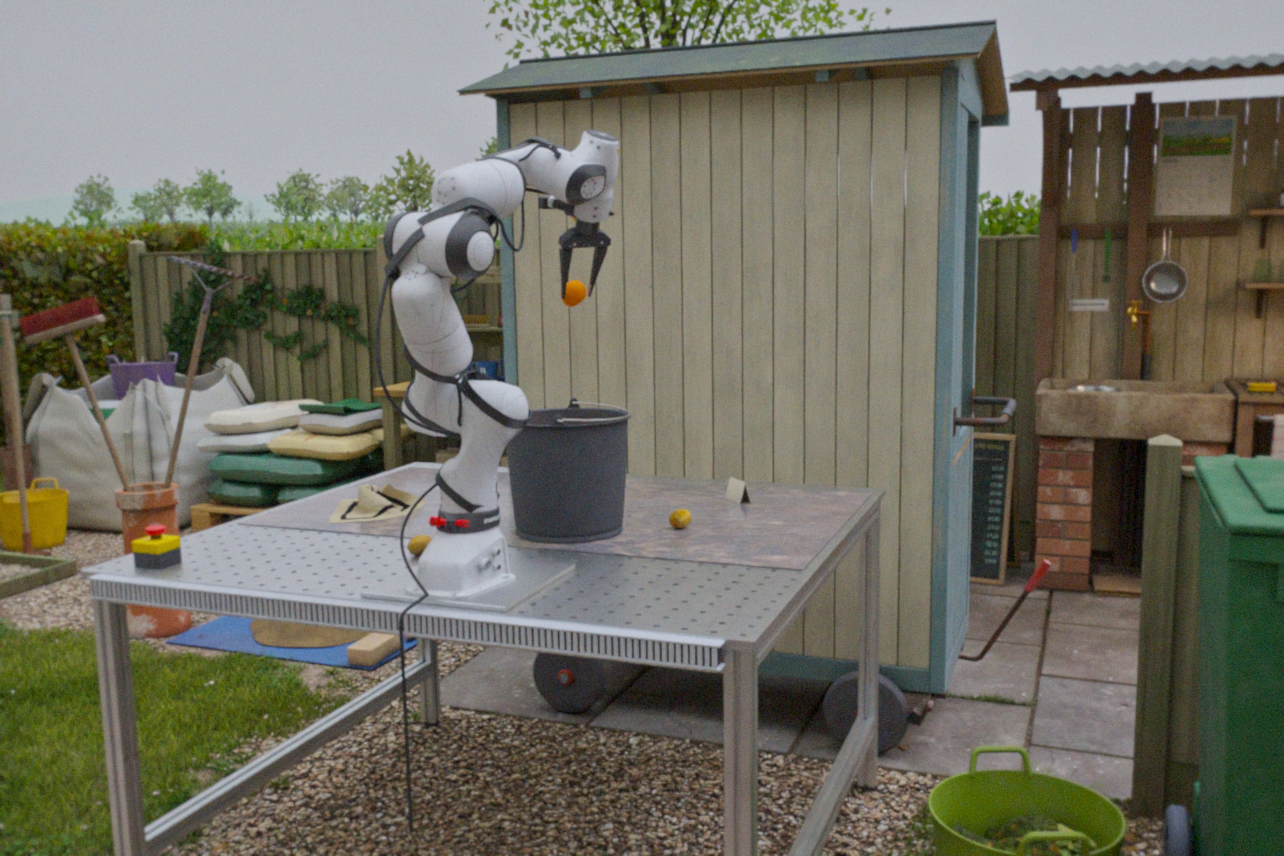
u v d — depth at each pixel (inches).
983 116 155.30
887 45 128.46
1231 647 79.71
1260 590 77.50
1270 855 80.51
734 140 133.12
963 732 141.19
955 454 135.33
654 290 139.23
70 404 251.19
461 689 158.11
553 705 149.39
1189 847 101.76
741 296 135.51
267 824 121.32
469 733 144.50
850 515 110.51
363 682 161.40
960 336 135.60
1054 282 208.28
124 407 247.71
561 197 92.73
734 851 79.05
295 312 276.04
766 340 135.13
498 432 85.93
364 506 114.02
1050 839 88.80
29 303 313.35
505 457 245.73
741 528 106.10
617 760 135.07
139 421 246.53
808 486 124.88
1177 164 201.03
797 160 130.84
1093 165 205.91
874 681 124.25
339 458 237.99
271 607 88.08
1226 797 82.06
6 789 129.52
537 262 144.28
